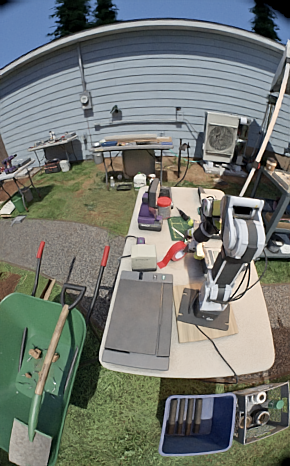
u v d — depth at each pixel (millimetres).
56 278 1534
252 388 680
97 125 3267
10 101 2723
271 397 567
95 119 3172
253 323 459
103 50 1995
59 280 1521
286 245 1318
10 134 3431
